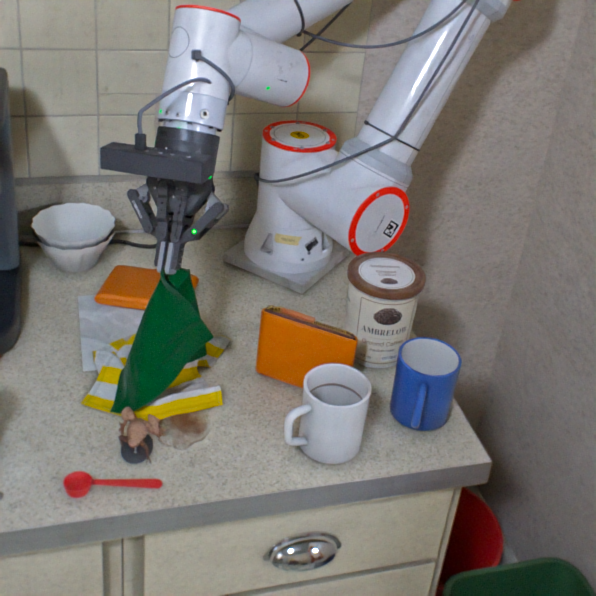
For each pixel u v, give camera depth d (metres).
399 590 1.217
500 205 1.709
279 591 1.143
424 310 1.789
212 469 1.026
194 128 1.009
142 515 0.962
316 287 1.392
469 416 1.989
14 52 1.298
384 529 1.141
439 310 1.801
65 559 1.004
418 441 1.105
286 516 1.074
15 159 1.380
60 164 1.405
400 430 1.119
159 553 1.043
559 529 1.693
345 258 1.481
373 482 1.043
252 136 1.478
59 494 0.969
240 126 1.462
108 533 0.961
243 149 1.485
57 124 1.371
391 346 1.208
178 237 1.022
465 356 1.889
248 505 1.002
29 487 0.973
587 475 1.592
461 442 1.112
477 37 1.230
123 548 1.050
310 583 1.158
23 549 0.937
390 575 1.194
